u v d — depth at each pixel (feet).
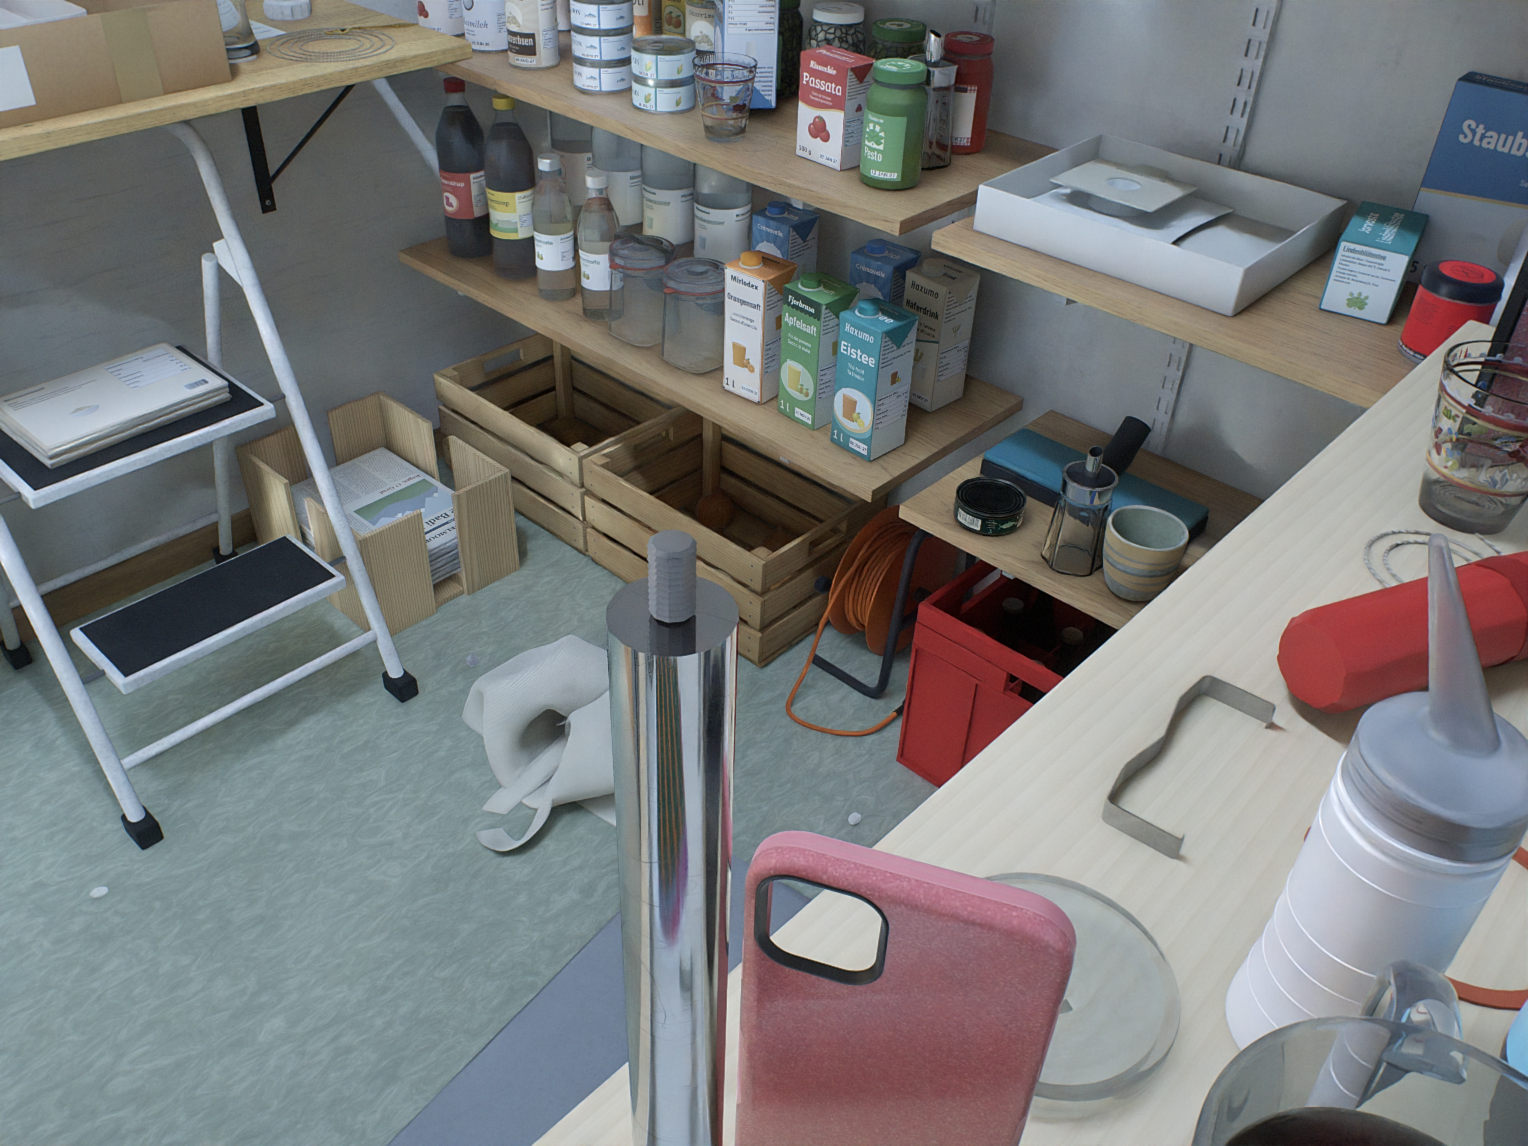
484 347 7.879
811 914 1.605
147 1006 4.761
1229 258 4.305
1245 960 1.494
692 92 5.408
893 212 4.563
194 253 6.232
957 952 1.003
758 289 5.416
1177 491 5.267
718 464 7.453
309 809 5.583
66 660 5.067
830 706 6.243
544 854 5.428
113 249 5.929
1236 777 1.826
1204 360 5.212
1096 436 5.610
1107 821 1.743
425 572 6.529
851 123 4.798
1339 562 2.271
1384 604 1.880
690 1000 0.832
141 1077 4.528
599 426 8.177
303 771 5.765
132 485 6.522
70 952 4.939
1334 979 1.315
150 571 6.772
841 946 1.567
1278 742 1.888
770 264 5.490
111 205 5.835
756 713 6.184
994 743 1.867
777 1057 1.168
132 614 5.447
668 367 5.993
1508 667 2.048
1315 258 4.350
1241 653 2.054
